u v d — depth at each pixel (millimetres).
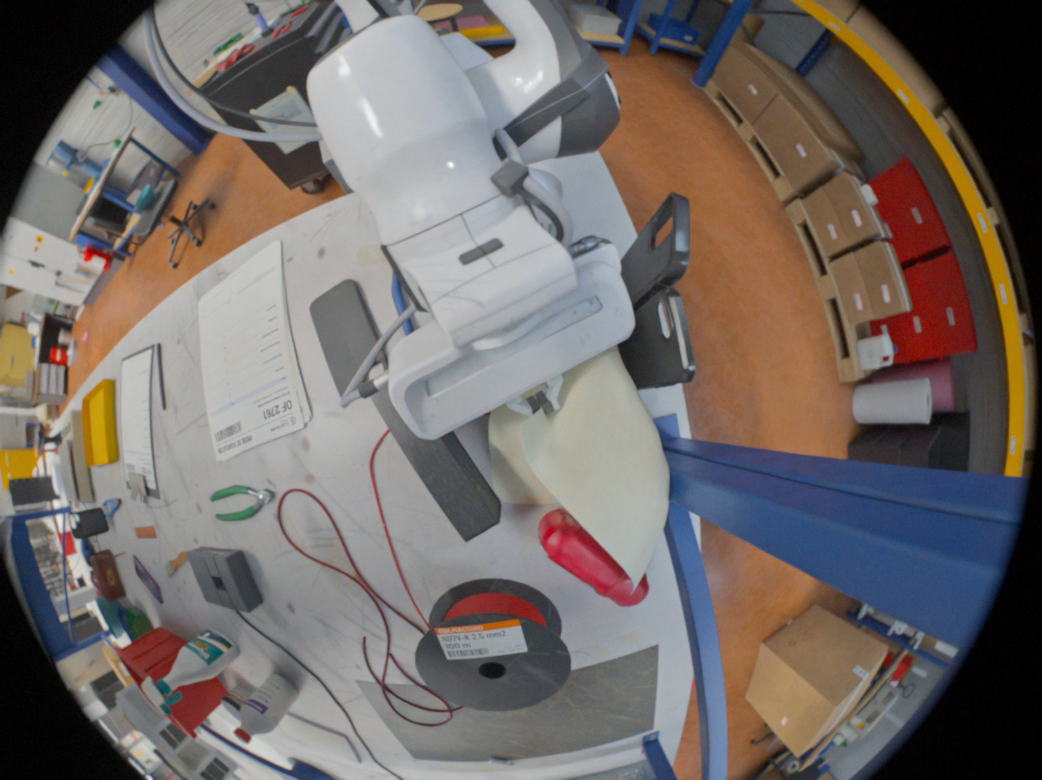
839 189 787
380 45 69
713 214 1255
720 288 1233
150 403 355
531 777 315
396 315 363
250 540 347
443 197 127
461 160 121
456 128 108
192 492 350
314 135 175
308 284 366
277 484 352
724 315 1226
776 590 1146
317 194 1266
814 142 762
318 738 309
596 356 278
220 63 302
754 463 179
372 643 339
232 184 1289
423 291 134
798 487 121
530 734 326
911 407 700
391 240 146
